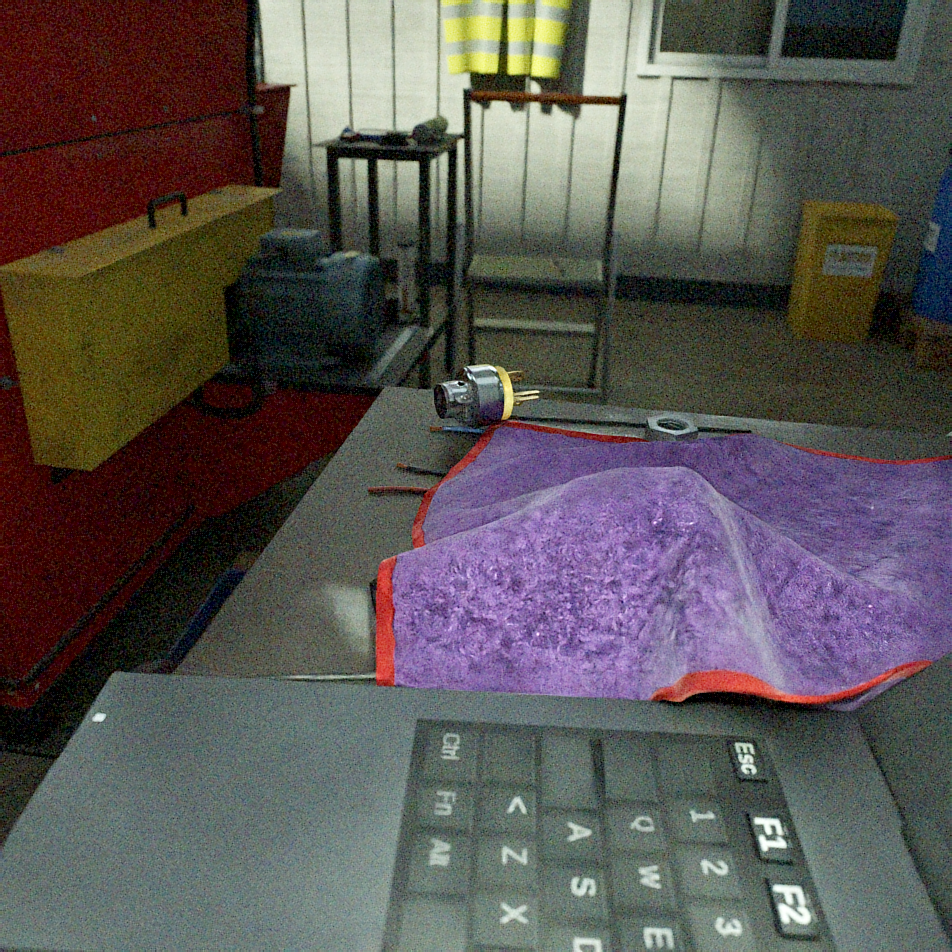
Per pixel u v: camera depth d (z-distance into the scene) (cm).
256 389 169.2
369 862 25.2
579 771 28.3
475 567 35.7
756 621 32.3
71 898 23.9
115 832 25.9
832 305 353.3
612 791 27.6
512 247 408.0
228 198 179.6
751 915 24.0
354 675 34.3
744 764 28.7
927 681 29.8
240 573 180.7
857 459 54.8
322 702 31.1
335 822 26.4
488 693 31.8
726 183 381.3
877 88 355.9
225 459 186.3
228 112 190.9
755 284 396.3
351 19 377.9
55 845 25.4
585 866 25.2
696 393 303.2
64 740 147.9
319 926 23.4
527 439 55.7
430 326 283.9
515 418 59.9
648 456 49.2
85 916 23.4
